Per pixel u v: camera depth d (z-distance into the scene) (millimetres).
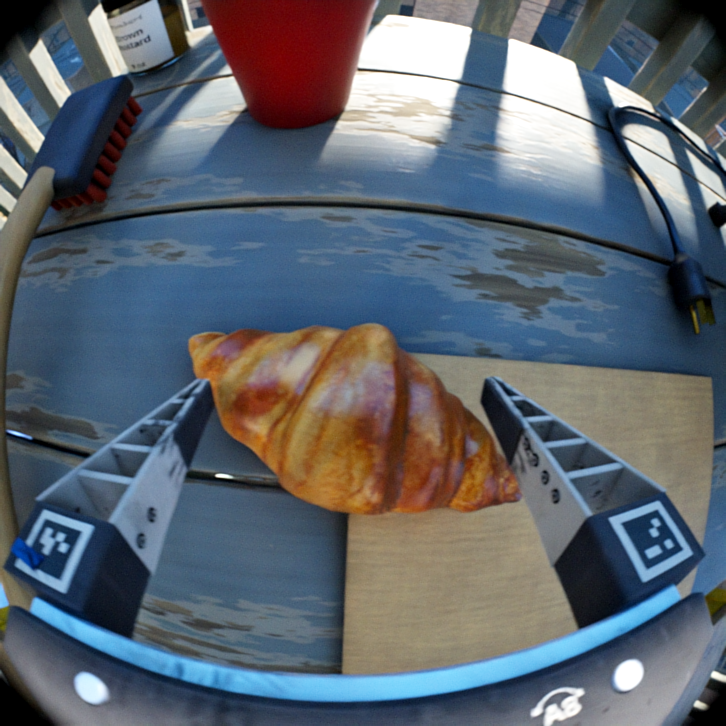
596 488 74
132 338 141
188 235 154
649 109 234
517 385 146
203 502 131
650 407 150
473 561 129
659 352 163
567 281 165
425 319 154
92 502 67
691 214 197
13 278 104
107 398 135
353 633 119
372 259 158
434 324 154
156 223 154
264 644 118
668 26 144
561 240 170
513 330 156
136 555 57
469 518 133
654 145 213
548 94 205
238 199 160
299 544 131
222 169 163
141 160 163
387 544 128
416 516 132
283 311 150
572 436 88
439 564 128
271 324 148
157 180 160
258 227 157
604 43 211
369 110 180
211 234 155
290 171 165
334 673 118
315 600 126
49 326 138
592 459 81
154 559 64
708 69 165
